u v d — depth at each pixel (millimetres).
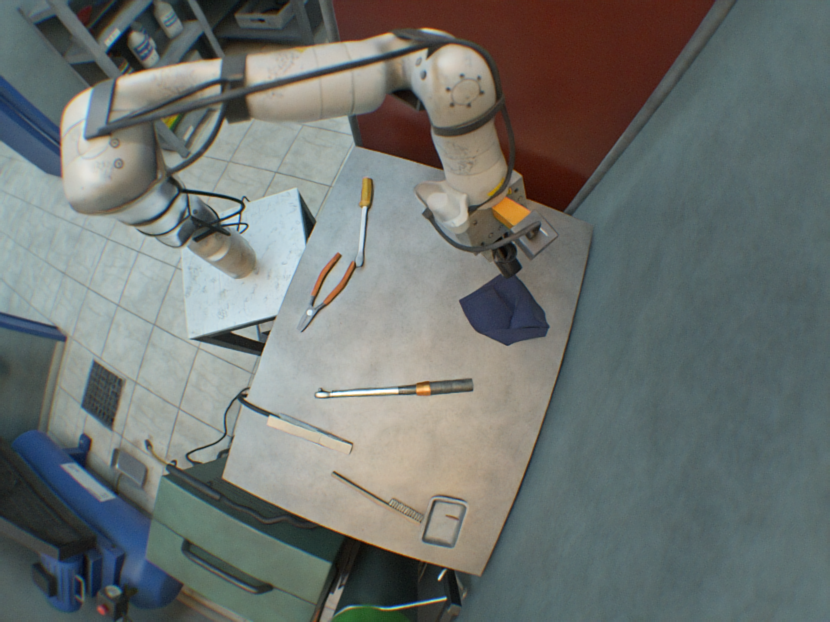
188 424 1521
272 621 712
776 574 132
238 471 724
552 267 798
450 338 773
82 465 1431
